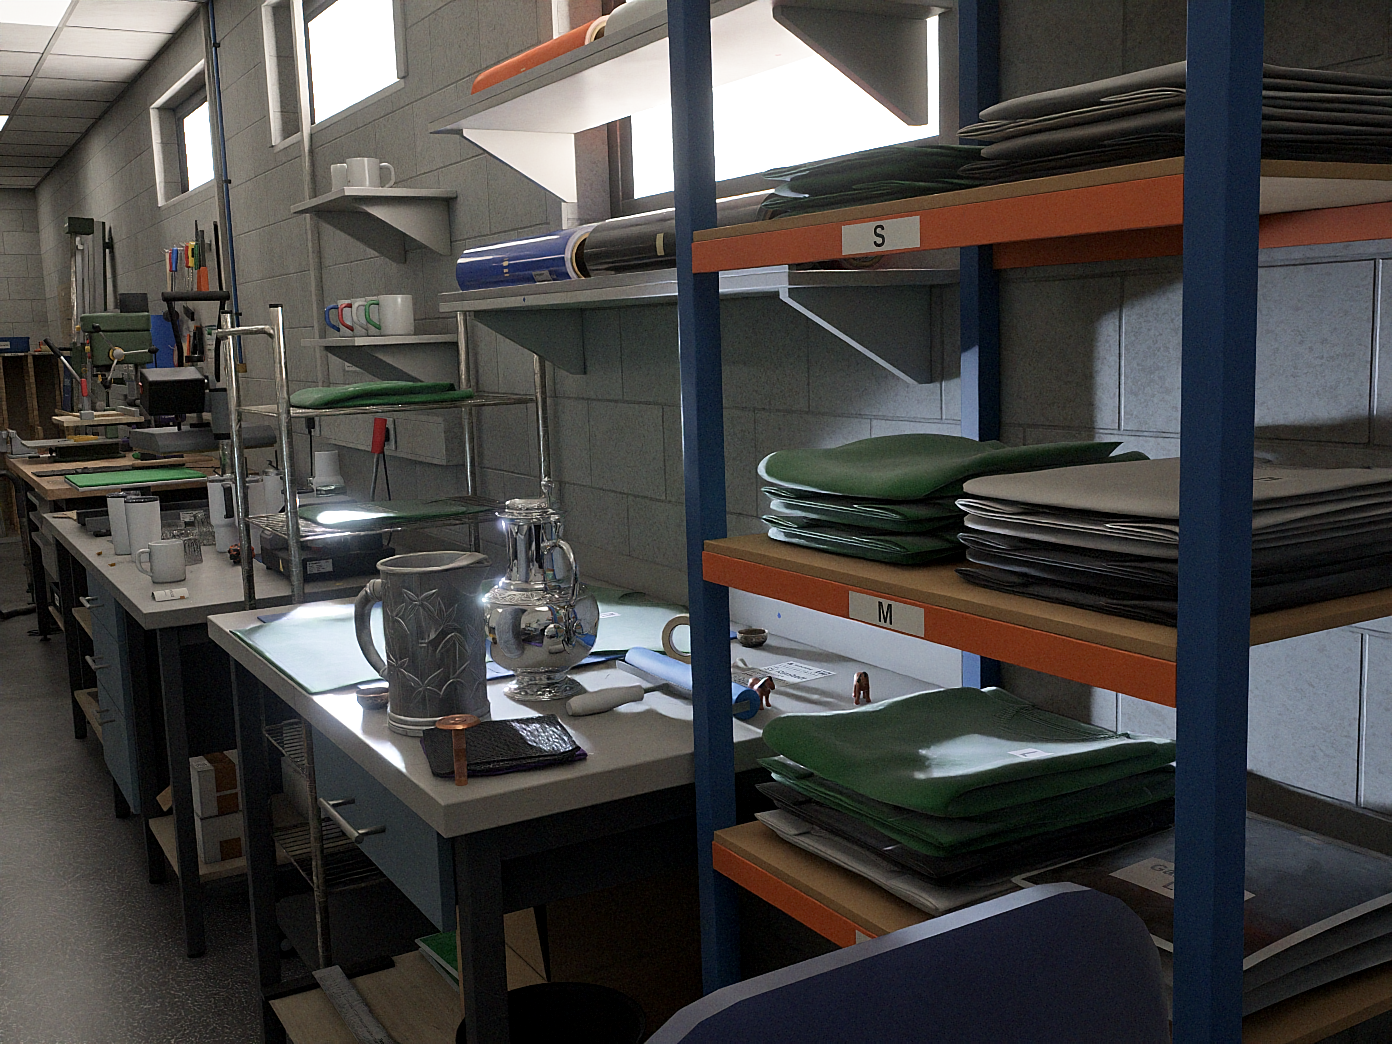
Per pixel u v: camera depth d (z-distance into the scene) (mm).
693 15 1471
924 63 1799
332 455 3838
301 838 3406
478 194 3166
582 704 1786
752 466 2273
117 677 3626
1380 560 1169
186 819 3128
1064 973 871
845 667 2000
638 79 2149
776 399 2192
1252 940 1110
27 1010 2954
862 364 1991
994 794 1351
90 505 5104
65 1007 2961
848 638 2051
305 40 4608
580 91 2239
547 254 2302
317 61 4562
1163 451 1536
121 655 3553
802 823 1539
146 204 6864
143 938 3290
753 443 2263
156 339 6288
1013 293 1713
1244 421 938
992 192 1094
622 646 2135
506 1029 1568
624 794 1591
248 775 2559
